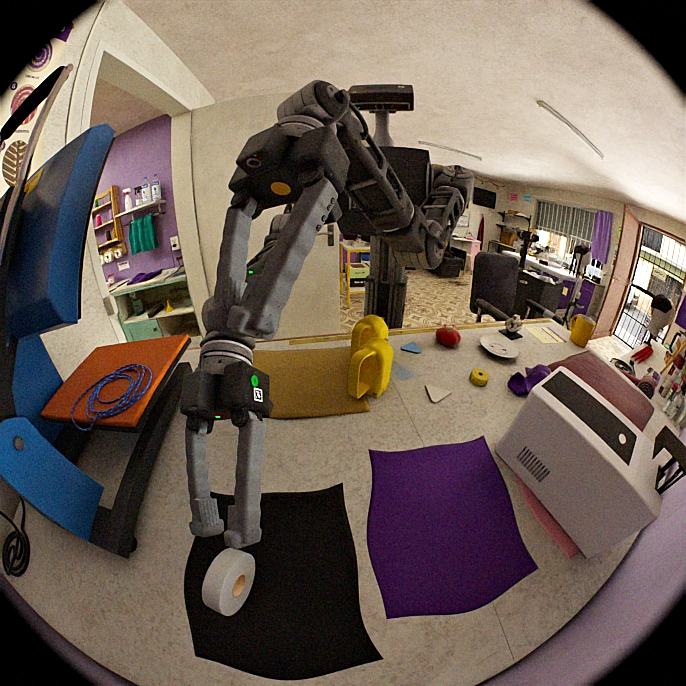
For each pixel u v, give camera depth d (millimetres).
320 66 878
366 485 280
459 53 553
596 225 2242
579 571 101
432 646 92
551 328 671
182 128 871
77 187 99
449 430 351
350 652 96
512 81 635
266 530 220
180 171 1039
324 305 1779
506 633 78
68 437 220
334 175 154
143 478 225
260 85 1038
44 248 86
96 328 498
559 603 79
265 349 559
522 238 2678
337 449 330
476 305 1373
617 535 82
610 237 2032
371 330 433
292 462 309
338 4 285
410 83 1056
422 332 629
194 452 204
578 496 156
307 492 270
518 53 346
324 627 123
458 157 3010
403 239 348
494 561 165
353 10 329
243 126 994
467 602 130
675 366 297
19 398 133
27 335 102
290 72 921
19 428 70
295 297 1704
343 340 594
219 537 201
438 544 201
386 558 194
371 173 238
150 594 106
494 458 294
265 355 534
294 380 462
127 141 997
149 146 1121
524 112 964
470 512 229
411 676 62
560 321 1170
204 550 182
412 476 287
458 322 2649
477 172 3772
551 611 76
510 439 273
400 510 246
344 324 2578
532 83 552
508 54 394
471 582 150
